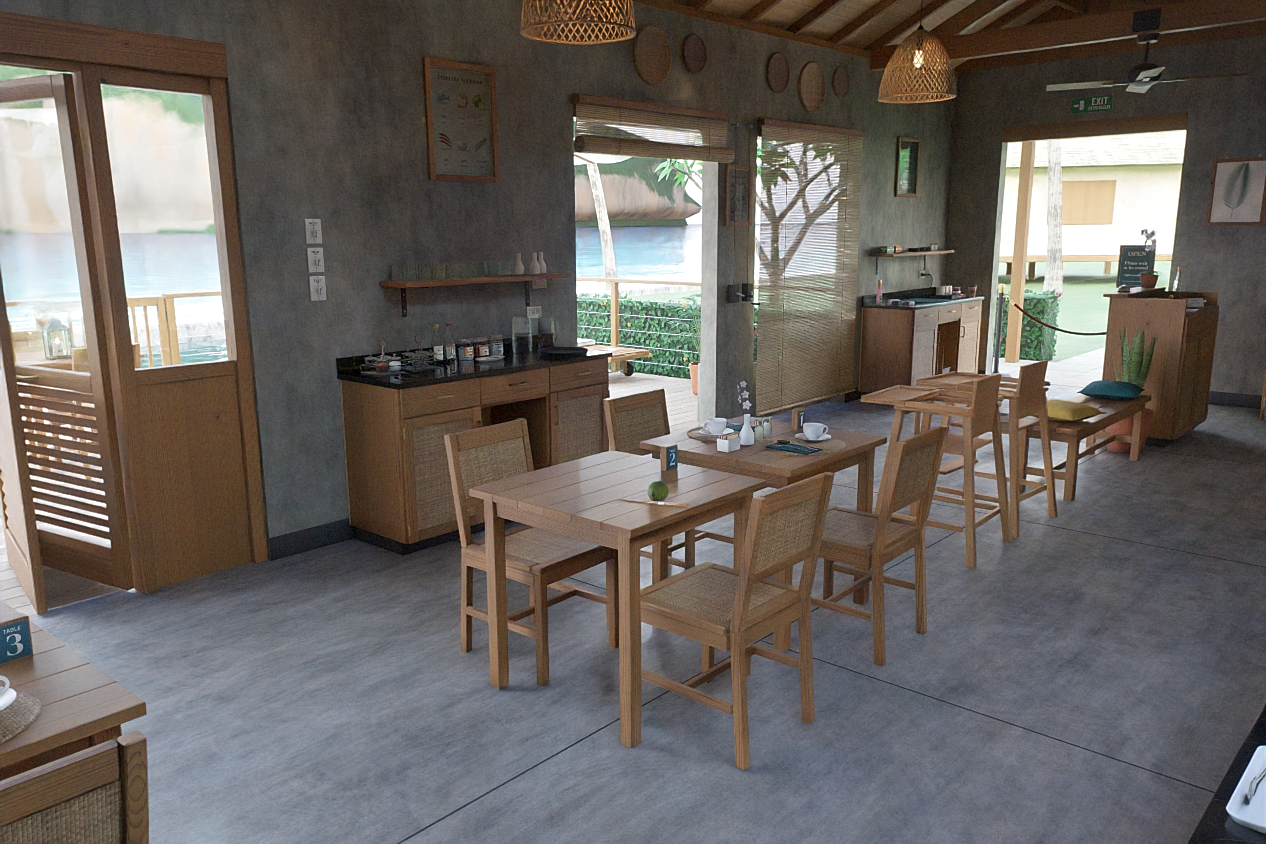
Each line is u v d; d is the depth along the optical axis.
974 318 9.767
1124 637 3.967
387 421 4.847
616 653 3.830
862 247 8.963
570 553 3.626
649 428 4.634
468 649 3.845
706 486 3.408
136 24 4.156
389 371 5.094
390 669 3.712
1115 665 3.720
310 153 4.801
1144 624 4.094
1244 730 3.258
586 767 3.034
